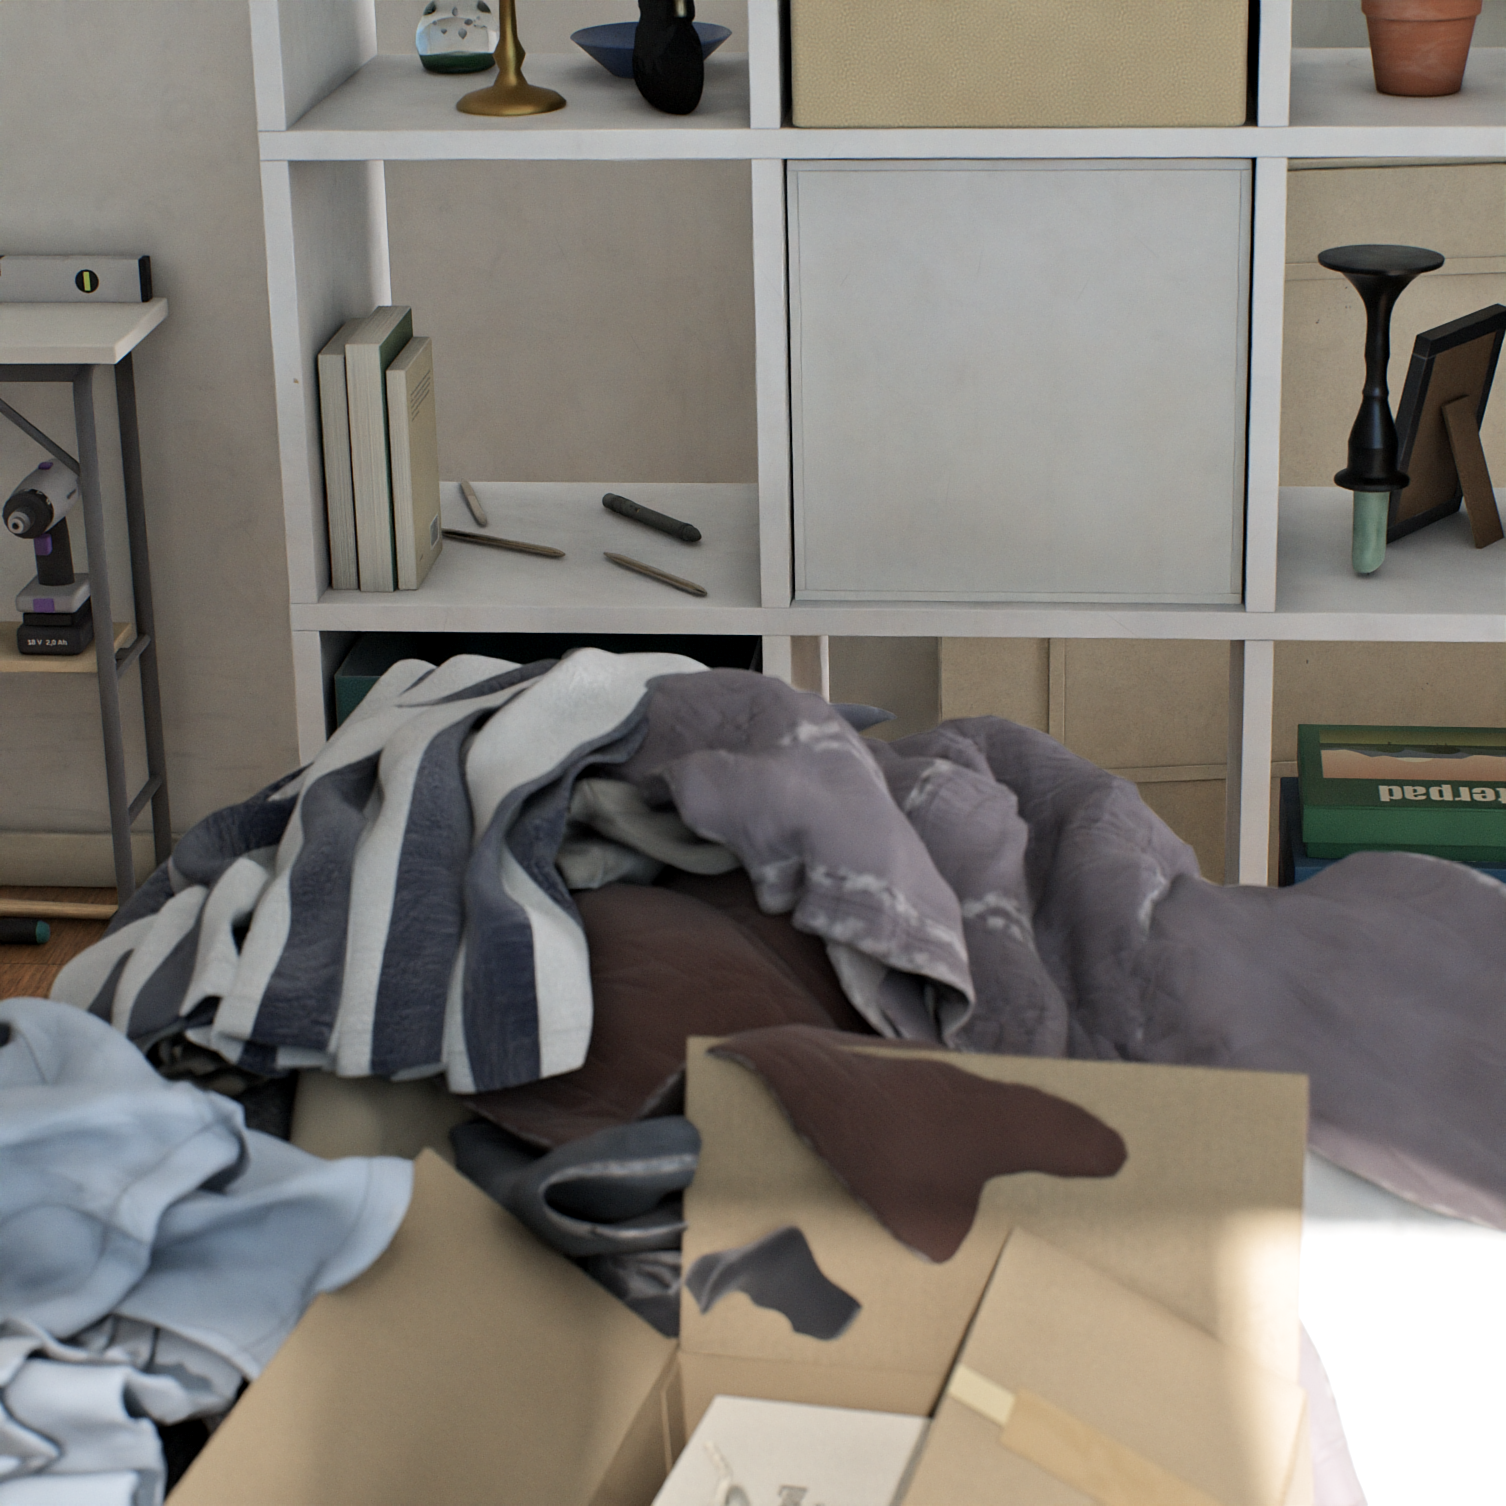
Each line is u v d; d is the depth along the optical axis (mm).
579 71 2921
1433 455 2910
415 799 2022
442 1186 1838
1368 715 4115
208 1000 1991
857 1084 1817
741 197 4085
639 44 2741
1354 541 2818
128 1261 1725
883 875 1969
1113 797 2148
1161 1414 1699
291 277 2736
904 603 2793
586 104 2777
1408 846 2948
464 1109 1996
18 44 4107
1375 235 3926
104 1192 1721
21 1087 1781
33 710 4386
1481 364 2910
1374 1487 1947
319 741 2864
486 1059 1935
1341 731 3105
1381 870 2070
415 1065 1932
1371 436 2778
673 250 4114
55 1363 1668
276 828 2170
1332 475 4016
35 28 4099
